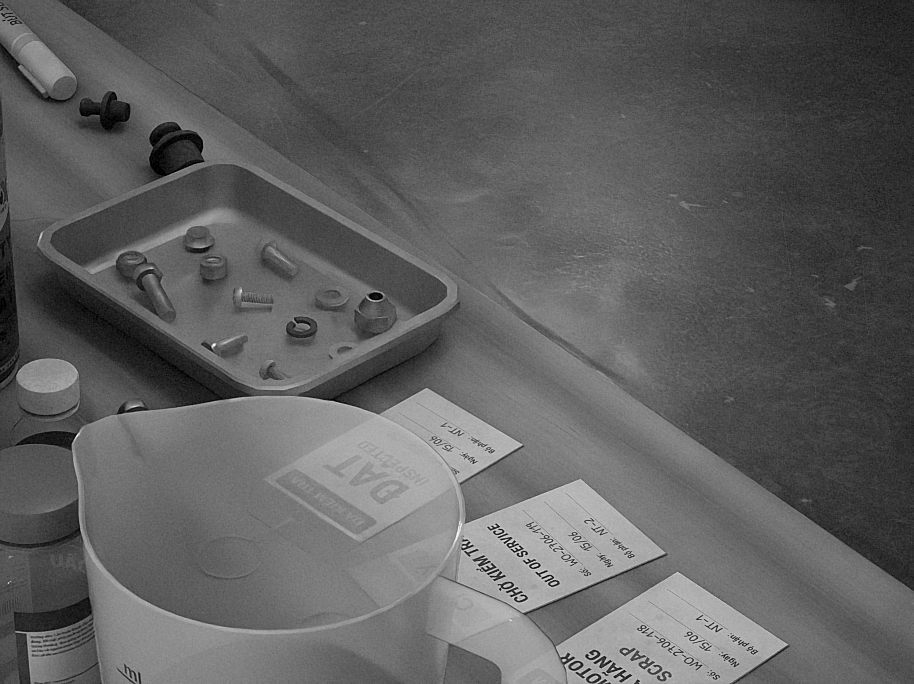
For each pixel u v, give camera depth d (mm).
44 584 867
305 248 1126
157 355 1053
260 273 1113
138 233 1126
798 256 2423
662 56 2803
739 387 2215
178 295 1093
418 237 2422
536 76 2743
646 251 2418
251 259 1123
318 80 2710
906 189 2554
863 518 2051
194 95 1266
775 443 2141
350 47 2786
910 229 2481
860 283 2384
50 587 868
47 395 882
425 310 1078
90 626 825
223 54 2756
